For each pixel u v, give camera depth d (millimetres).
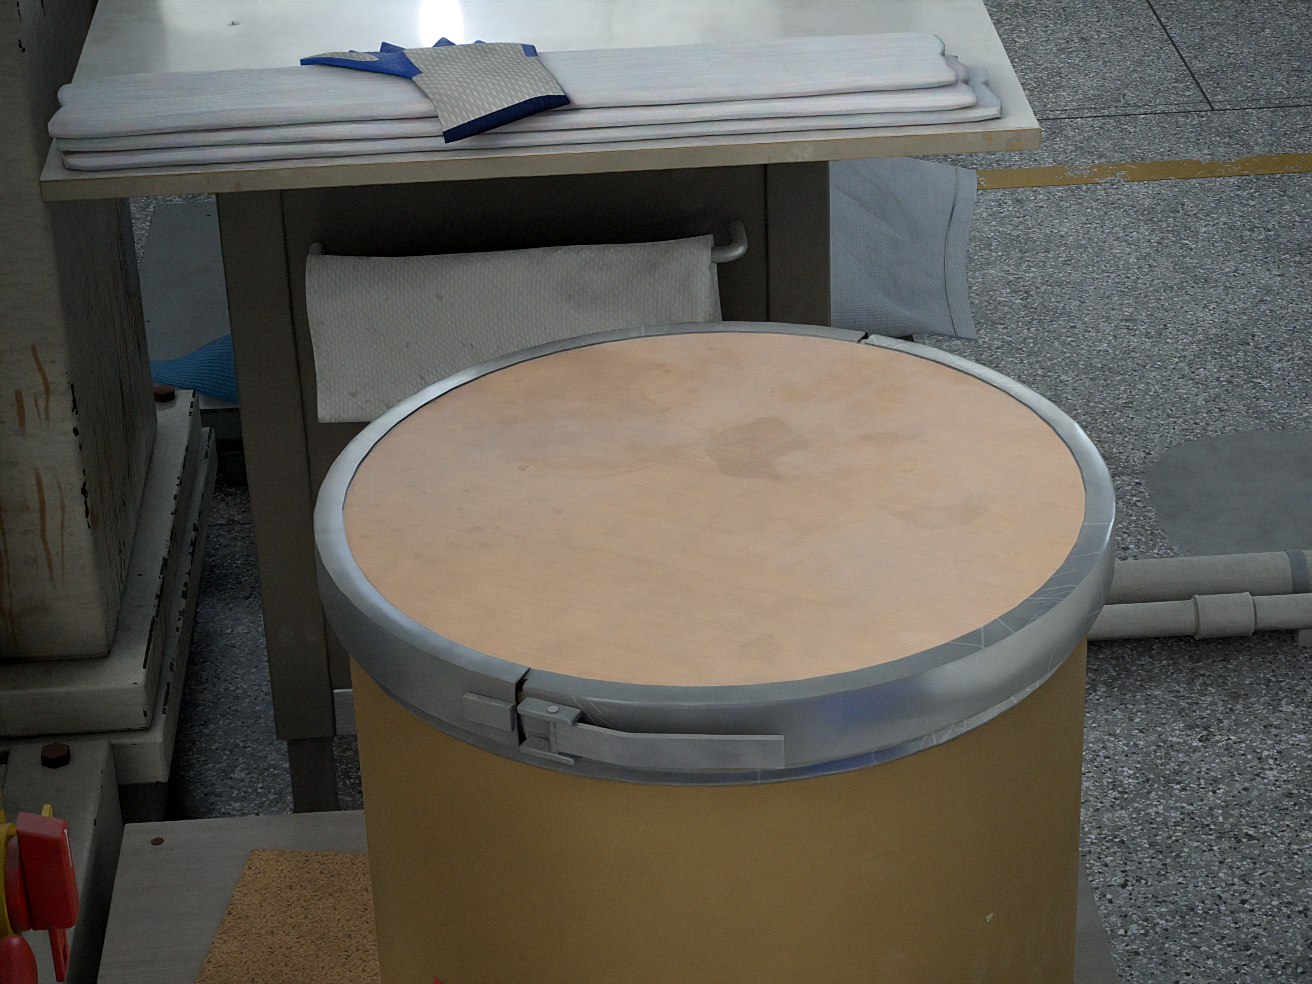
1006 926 1570
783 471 1621
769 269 2251
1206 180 3697
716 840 1468
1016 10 4263
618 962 1512
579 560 1543
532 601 1508
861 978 1522
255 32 2143
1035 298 3412
